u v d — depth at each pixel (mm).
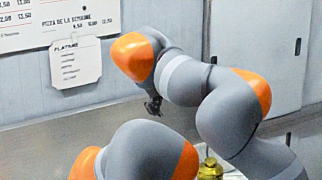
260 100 1432
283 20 2681
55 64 2177
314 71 2948
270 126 2878
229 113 1399
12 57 2102
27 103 2200
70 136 2296
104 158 1507
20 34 2072
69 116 2259
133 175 1303
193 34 2471
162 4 2338
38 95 2211
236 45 2594
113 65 2329
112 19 2236
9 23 2037
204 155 2538
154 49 1698
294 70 2839
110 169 1324
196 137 2634
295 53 2798
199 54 2526
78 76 2248
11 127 2159
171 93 1554
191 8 2416
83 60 2234
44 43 2131
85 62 2241
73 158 2341
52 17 2110
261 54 2690
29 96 2193
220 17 2491
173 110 2509
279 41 2717
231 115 1399
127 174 1301
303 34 2779
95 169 1546
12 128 2155
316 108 3001
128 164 1306
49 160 2288
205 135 1421
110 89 2363
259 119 1447
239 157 1416
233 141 1401
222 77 1500
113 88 2369
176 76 1542
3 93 2136
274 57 2739
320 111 3028
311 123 3086
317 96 3031
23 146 2206
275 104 2860
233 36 2566
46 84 2211
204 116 1413
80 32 2188
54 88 2234
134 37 1693
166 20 2376
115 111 2359
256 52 2670
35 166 2266
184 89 1533
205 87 1524
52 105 2257
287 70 2815
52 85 2201
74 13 2147
